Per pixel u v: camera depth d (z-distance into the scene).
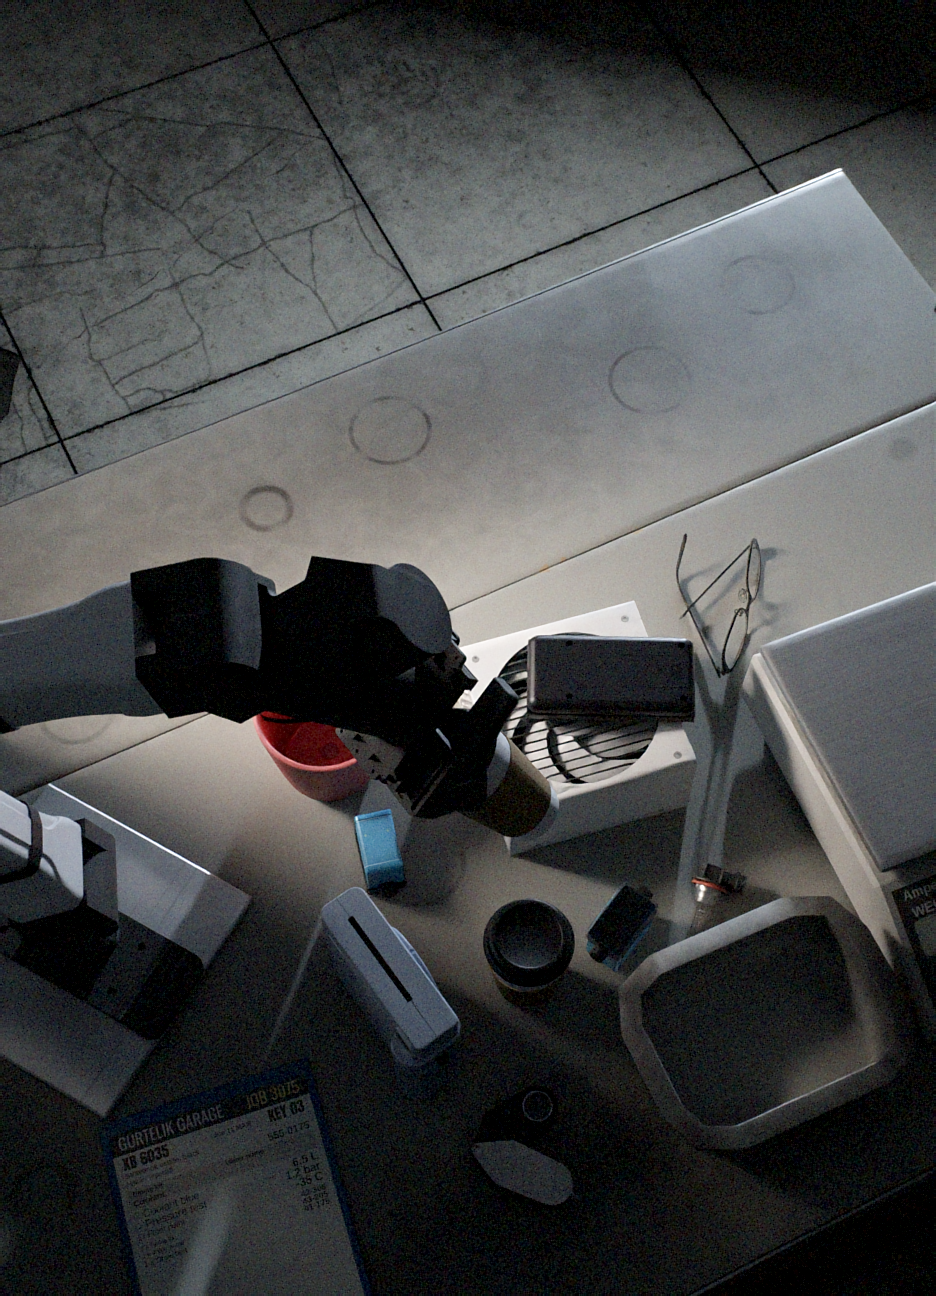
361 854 1.475
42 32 3.217
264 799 1.525
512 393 1.710
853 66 3.162
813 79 3.150
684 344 1.733
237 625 1.035
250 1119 1.401
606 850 1.501
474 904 1.481
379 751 1.169
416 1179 1.384
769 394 1.706
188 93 3.153
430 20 3.224
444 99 3.142
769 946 1.422
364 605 1.032
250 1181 1.381
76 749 1.548
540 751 1.458
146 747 1.548
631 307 1.754
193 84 3.162
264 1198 1.375
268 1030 1.436
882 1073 1.336
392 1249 1.361
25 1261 1.362
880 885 1.399
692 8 3.228
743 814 1.514
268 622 1.077
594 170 3.068
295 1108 1.405
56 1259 1.362
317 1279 1.349
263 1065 1.424
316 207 3.039
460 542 1.637
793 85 3.145
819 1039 1.425
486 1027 1.435
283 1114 1.403
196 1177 1.383
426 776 1.163
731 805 1.518
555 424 1.694
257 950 1.466
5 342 2.919
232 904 1.472
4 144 3.104
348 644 1.036
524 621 1.599
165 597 1.044
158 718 1.561
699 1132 1.318
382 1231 1.367
